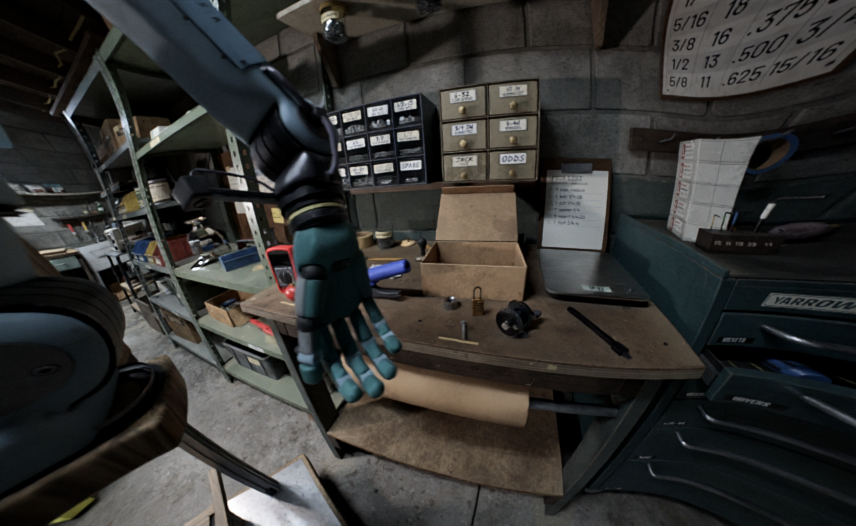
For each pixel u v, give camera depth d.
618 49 0.528
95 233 2.305
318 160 0.204
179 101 1.170
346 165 0.845
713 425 0.349
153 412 0.182
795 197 0.279
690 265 0.351
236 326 1.072
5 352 0.118
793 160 0.459
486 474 0.643
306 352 0.201
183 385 0.262
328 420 0.827
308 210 0.200
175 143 0.837
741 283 0.255
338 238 0.213
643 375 0.286
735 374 0.246
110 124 0.897
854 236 0.353
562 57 0.594
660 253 0.454
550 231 0.753
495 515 0.656
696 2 0.414
